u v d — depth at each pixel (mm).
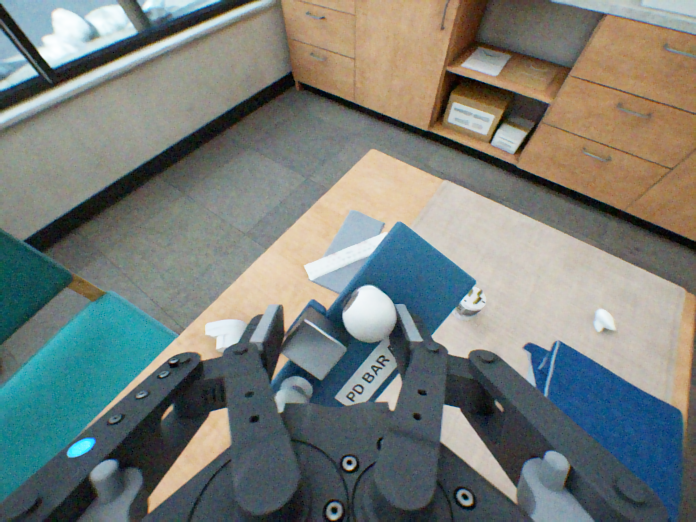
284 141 1858
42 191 1299
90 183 1443
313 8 1624
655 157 1189
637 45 1001
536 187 1626
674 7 916
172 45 1418
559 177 1482
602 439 338
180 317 1228
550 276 476
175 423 97
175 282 1317
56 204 1368
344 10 1531
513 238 517
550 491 66
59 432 593
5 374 1103
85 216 1495
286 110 2046
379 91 1753
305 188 1631
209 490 60
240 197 1598
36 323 1214
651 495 58
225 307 452
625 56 1038
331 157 1771
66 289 1301
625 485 59
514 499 323
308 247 512
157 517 55
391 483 54
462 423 364
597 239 1432
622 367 398
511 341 419
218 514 55
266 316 133
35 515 53
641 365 399
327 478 63
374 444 71
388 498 51
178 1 3274
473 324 433
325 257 495
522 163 1547
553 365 389
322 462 66
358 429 75
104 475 61
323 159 1762
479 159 1753
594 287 464
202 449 352
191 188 1639
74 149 1321
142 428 75
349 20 1554
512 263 490
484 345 416
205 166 1737
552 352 401
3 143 1120
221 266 1362
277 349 135
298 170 1711
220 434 360
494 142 1640
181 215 1532
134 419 75
